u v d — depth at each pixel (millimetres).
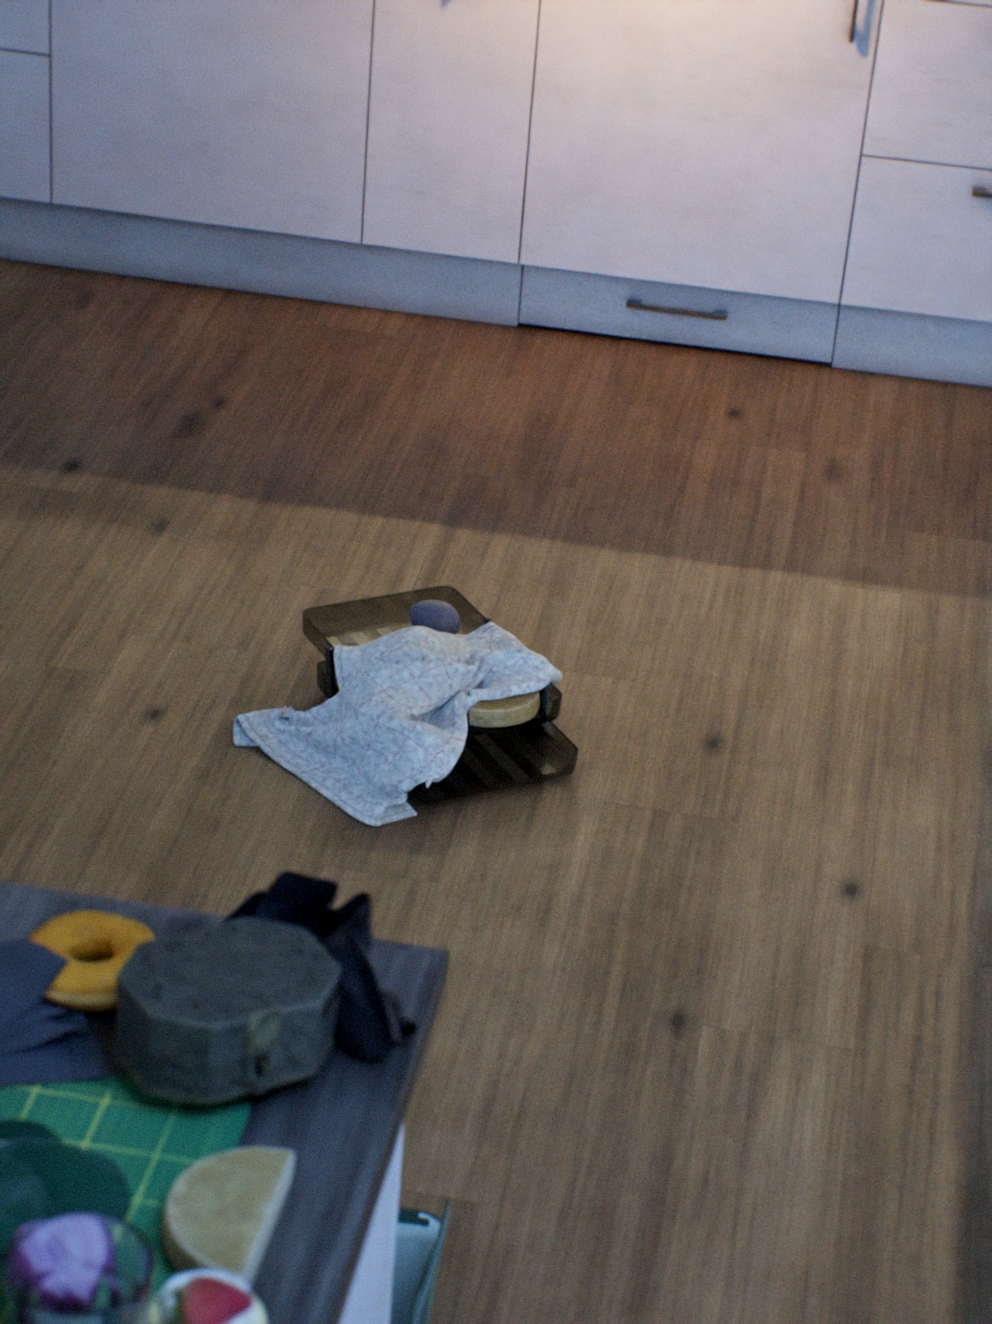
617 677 4618
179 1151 2086
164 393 5421
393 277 5799
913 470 5353
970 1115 3711
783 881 4144
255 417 5359
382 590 4815
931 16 5329
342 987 2180
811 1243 3477
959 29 5331
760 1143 3632
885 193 5492
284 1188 2040
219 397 5423
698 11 5393
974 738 4529
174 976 2120
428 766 4223
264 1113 2134
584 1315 3342
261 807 4218
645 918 4040
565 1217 3486
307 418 5371
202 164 5687
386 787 4231
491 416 5434
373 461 5234
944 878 4180
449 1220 3467
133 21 5578
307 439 5294
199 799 4225
